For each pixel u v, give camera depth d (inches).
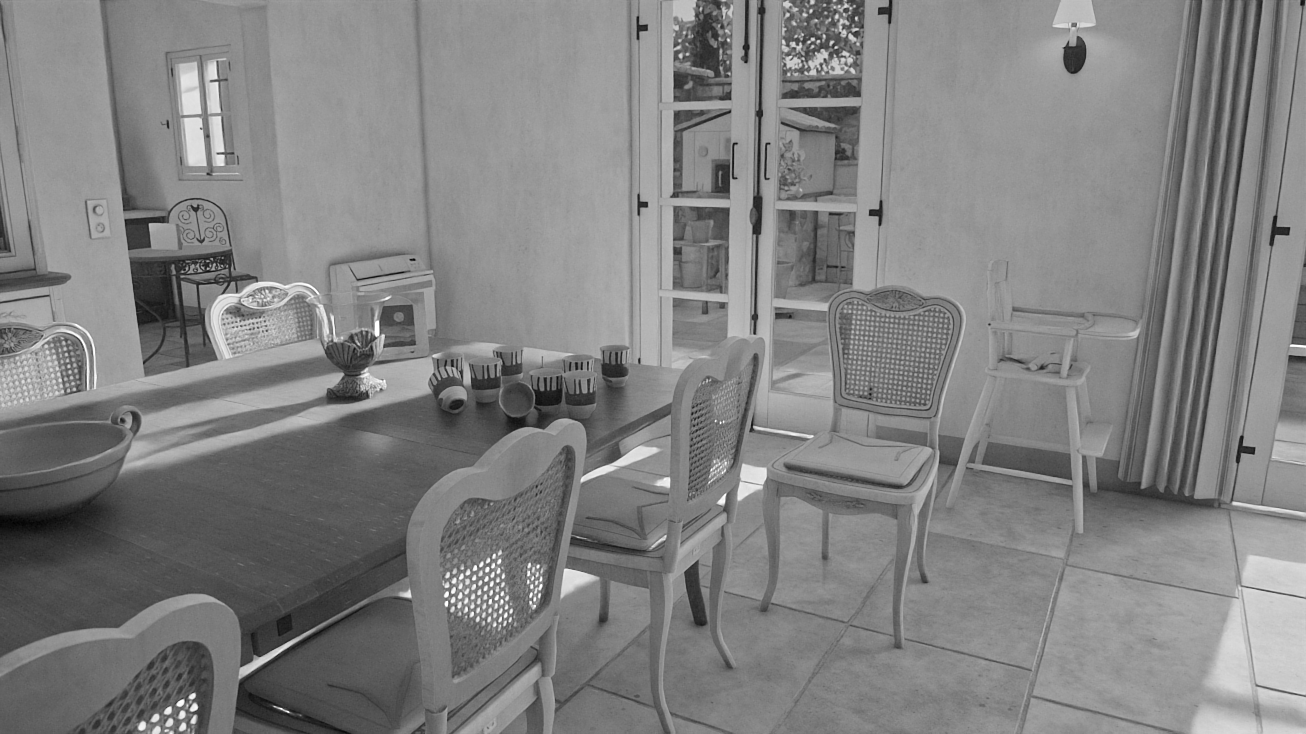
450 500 47.29
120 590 48.75
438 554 47.57
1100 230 135.50
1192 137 123.32
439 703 51.15
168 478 65.90
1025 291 142.90
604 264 182.14
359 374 88.09
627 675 92.76
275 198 170.29
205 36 256.29
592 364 86.74
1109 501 137.79
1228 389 127.64
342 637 63.99
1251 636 98.18
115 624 45.15
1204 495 131.11
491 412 82.80
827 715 85.83
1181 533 125.73
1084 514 132.95
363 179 185.89
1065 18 125.27
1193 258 125.56
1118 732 82.23
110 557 52.77
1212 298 126.77
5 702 28.14
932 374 107.75
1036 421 146.18
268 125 167.14
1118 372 138.35
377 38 184.33
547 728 64.72
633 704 87.75
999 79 138.22
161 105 273.32
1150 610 104.50
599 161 177.69
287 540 55.44
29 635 43.88
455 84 191.67
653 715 86.00
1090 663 93.78
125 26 274.91
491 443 74.04
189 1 256.87
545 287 190.80
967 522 130.61
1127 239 133.86
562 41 176.20
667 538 78.61
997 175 141.37
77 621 45.35
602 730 83.72
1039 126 136.77
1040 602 106.94
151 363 230.28
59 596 47.93
